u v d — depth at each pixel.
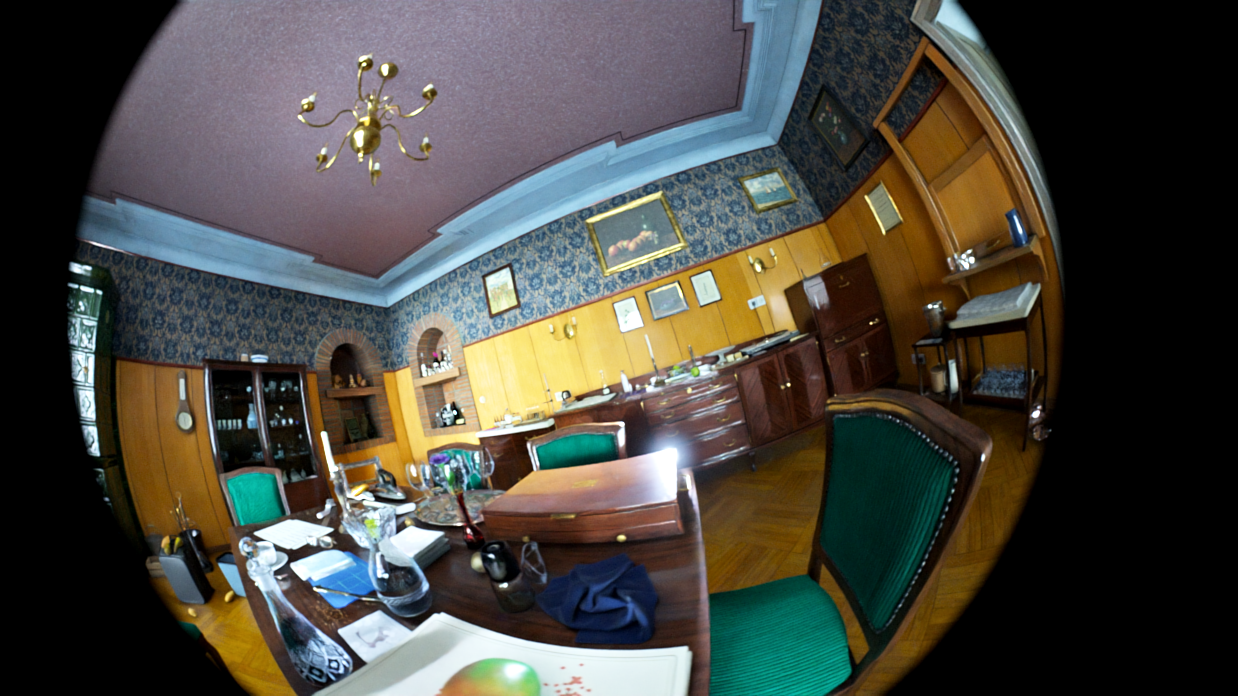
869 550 0.150
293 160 1.216
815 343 1.576
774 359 1.691
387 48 0.890
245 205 1.216
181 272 0.925
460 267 3.504
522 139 2.005
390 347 3.830
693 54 1.362
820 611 0.167
